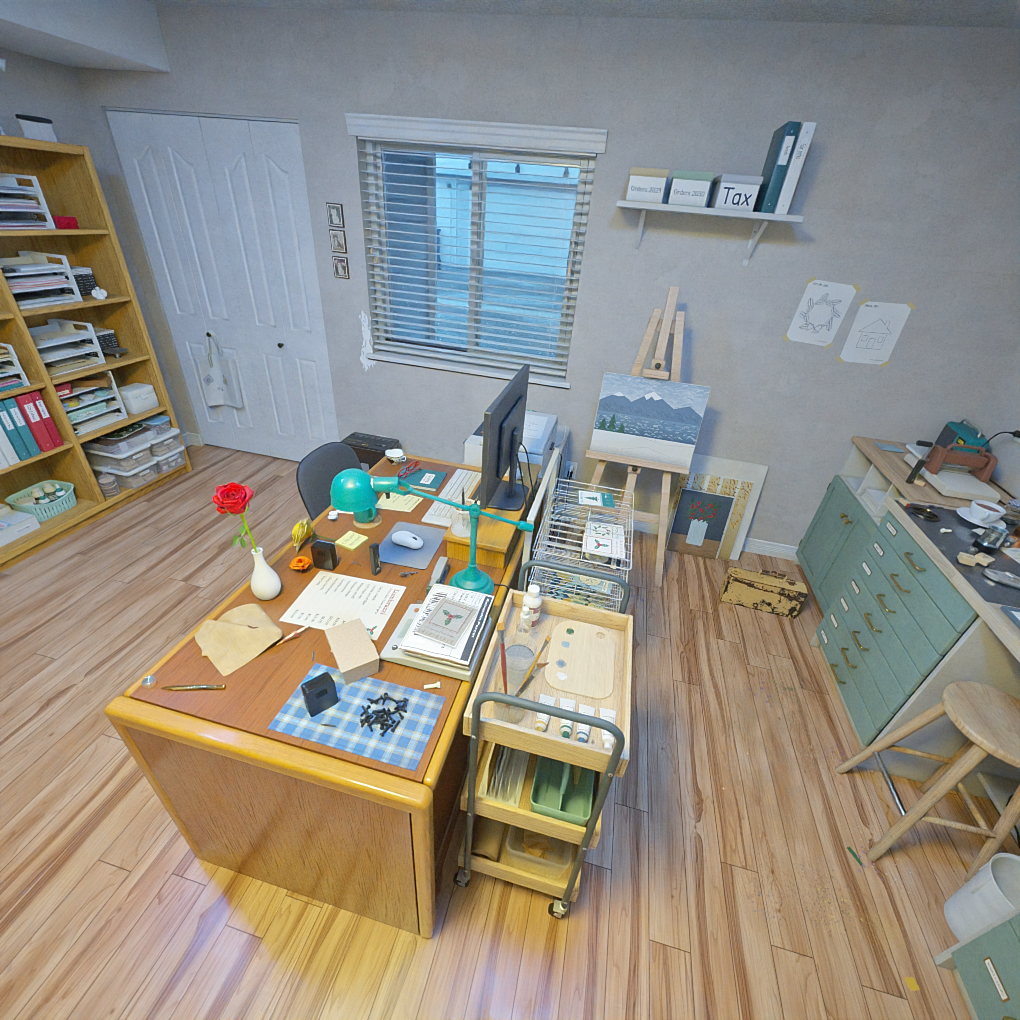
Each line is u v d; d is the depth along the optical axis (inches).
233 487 45.33
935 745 67.15
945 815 67.52
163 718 40.27
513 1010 47.65
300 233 105.85
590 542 60.10
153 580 94.45
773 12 69.88
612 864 59.12
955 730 65.00
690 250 90.27
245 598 52.78
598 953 51.86
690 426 91.71
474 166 94.39
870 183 79.63
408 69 86.12
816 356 94.43
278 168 100.38
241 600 52.48
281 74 91.00
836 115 76.43
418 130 90.04
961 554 61.43
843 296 88.38
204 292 118.70
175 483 125.18
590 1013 47.90
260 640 46.76
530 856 55.73
